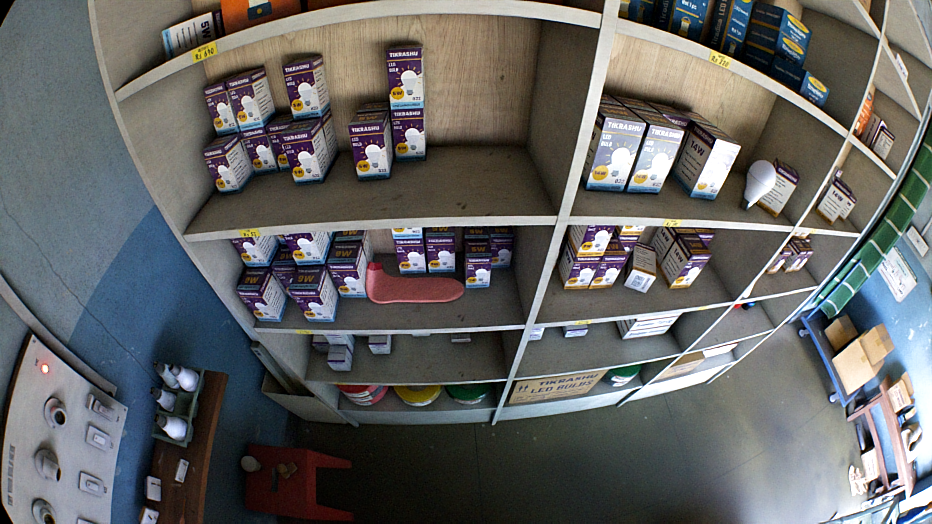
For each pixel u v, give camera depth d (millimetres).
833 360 1264
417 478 1150
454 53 451
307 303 582
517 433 1320
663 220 461
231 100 394
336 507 1007
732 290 726
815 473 885
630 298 719
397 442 1260
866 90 211
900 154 310
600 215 449
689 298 723
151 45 218
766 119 526
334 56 425
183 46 243
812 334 1468
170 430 397
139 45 194
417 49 391
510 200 461
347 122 522
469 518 1036
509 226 726
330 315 619
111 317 370
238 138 436
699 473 1103
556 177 435
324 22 223
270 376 1052
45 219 178
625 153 444
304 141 421
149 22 191
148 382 456
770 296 742
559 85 384
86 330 287
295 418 1236
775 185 480
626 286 744
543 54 431
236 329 902
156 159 304
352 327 632
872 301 1122
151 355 488
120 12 125
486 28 421
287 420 1158
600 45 262
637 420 1346
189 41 247
